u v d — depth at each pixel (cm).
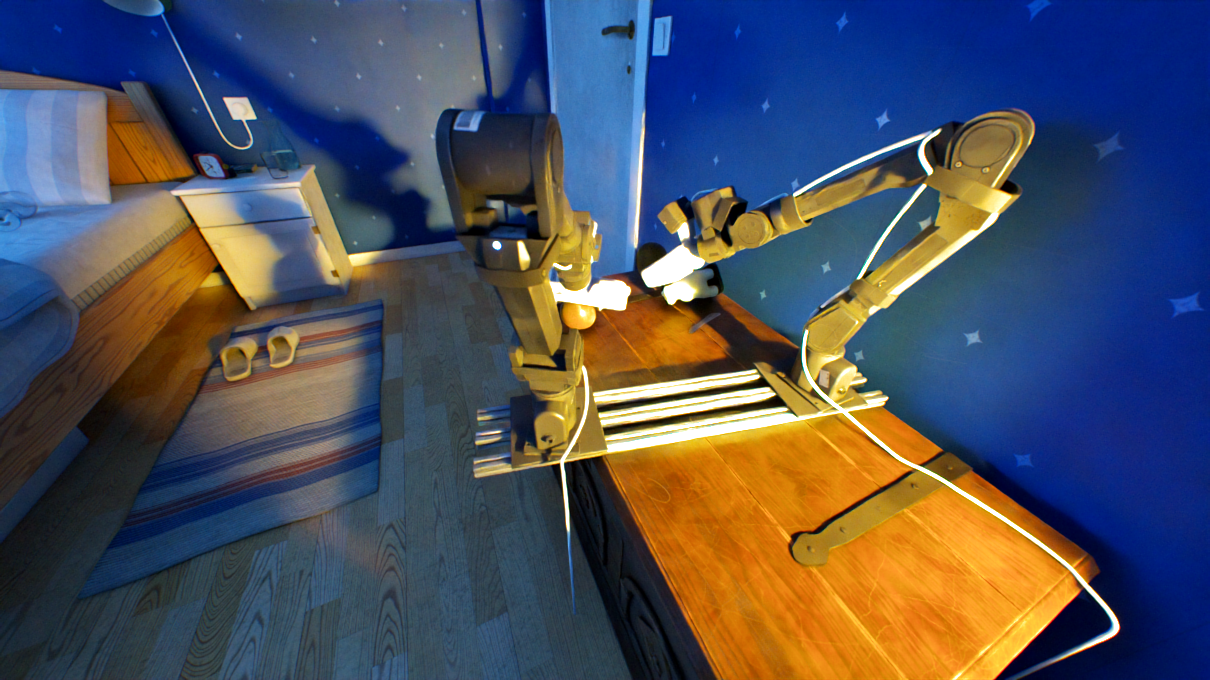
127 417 124.7
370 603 83.4
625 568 62.3
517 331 41.1
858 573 44.4
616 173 152.0
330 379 140.9
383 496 104.1
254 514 98.1
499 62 189.5
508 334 168.1
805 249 80.3
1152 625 47.1
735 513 50.1
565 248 52.0
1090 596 51.7
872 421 64.0
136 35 146.7
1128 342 43.9
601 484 62.8
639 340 81.6
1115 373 45.3
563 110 189.1
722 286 91.5
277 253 170.1
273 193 158.9
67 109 138.4
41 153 131.3
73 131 137.3
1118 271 43.4
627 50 125.2
